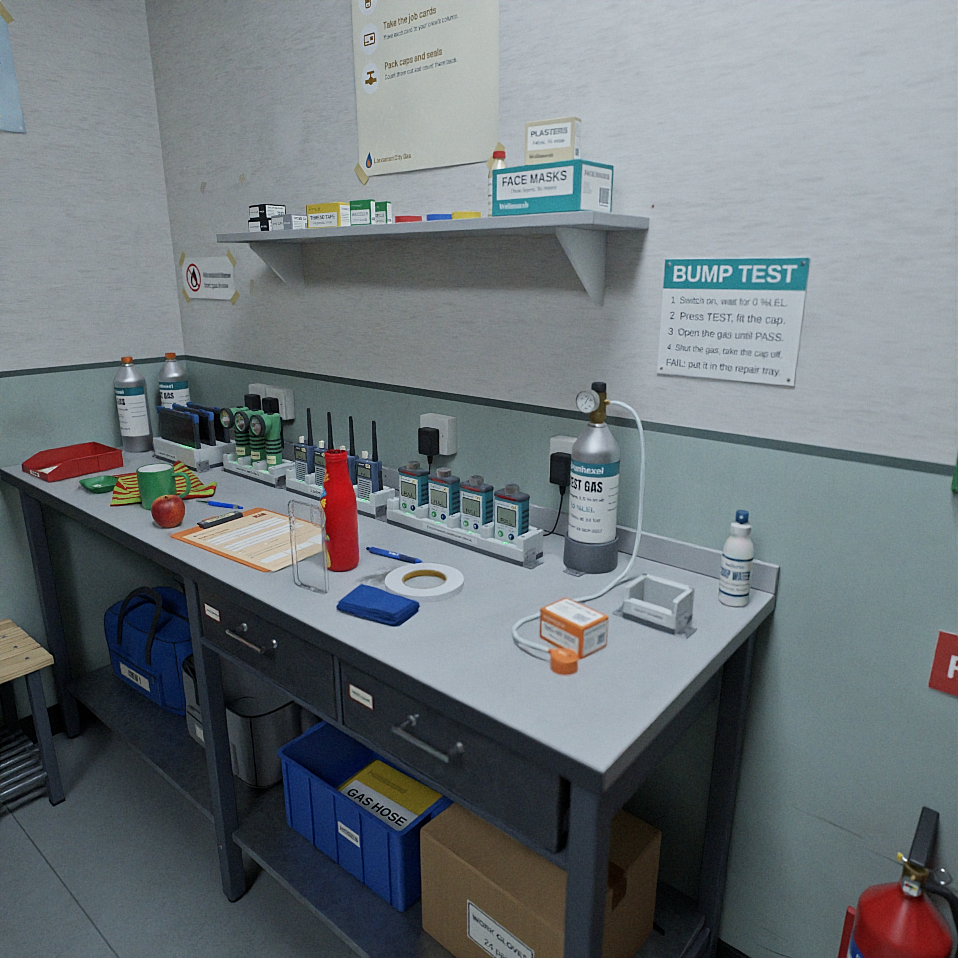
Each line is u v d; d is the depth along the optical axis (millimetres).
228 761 1565
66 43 1953
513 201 1240
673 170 1187
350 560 1300
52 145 1971
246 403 2068
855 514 1117
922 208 977
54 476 1862
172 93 2094
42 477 1873
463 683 951
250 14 1794
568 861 894
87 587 2265
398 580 1238
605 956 1211
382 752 1111
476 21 1369
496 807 961
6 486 2035
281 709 1721
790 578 1206
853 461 1103
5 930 1588
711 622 1117
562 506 1487
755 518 1223
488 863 1231
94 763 2129
